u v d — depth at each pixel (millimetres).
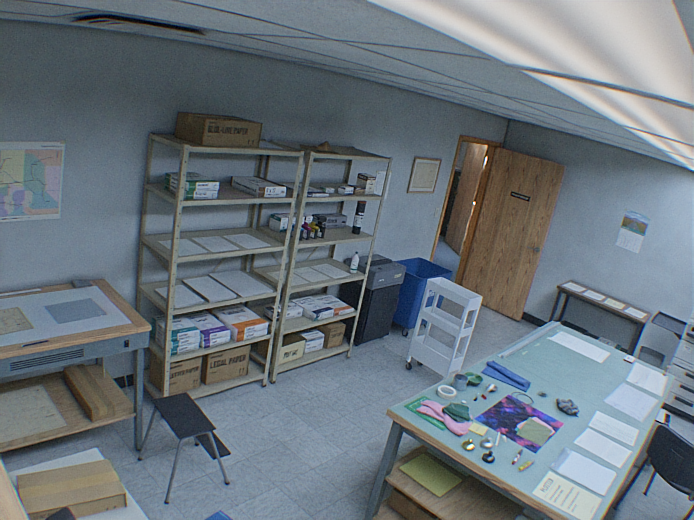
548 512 1909
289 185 3839
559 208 6097
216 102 3347
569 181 5970
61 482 1454
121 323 2678
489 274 6667
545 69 1144
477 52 1151
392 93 4604
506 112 4637
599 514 1885
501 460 2184
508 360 3201
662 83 832
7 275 2677
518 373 3048
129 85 2856
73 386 2880
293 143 3881
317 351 4493
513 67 1264
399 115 4786
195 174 3186
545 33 745
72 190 2827
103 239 3090
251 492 2889
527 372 3082
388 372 4622
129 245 3246
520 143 6346
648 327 5465
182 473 2903
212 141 2987
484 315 6452
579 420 2617
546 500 1948
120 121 2901
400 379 4540
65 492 1420
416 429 2338
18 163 2521
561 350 3506
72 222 2894
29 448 2710
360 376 4461
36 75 2421
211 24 1737
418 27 1049
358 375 4471
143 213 3206
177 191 2883
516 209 6315
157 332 3373
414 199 5449
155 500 2639
